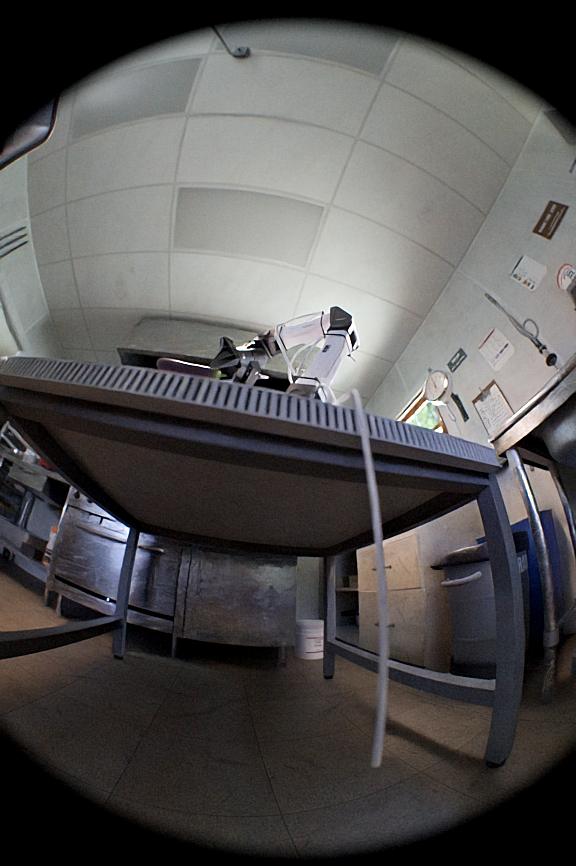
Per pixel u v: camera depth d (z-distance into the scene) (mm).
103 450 389
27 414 216
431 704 371
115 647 570
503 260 927
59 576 780
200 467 423
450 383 1101
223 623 949
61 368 212
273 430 283
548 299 668
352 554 2057
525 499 463
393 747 212
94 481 553
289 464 306
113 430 251
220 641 887
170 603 924
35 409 208
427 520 570
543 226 499
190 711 367
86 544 908
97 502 589
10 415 215
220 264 1563
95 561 883
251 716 411
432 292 1664
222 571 1108
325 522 713
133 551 868
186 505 633
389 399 2434
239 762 180
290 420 269
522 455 599
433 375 1222
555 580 448
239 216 1238
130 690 359
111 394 227
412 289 1678
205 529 895
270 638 963
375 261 1520
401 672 415
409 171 831
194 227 1264
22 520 1123
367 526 768
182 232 1281
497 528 339
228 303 1877
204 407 250
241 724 355
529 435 582
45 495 1102
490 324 1154
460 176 729
